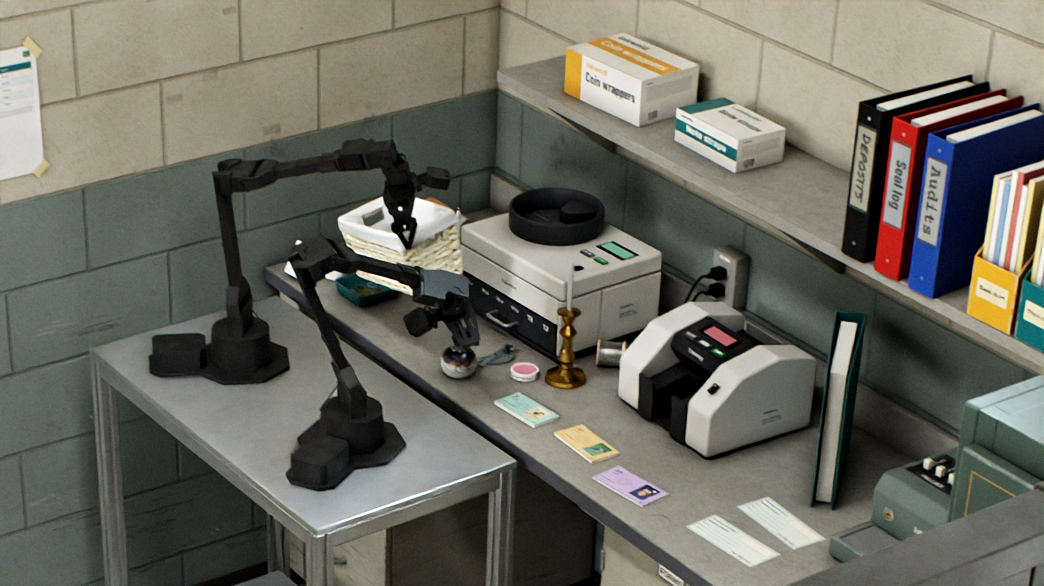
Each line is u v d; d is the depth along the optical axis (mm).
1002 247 3991
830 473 4493
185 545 5672
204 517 5666
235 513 5715
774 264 4899
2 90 4846
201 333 5155
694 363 4739
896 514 4303
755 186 4562
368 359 5056
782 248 4862
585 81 4915
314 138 5344
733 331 4867
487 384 4942
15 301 5095
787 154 4702
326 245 4488
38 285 5109
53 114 4940
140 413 5418
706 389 4648
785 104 4728
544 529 5653
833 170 4633
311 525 4468
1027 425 3457
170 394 4913
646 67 4834
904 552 1490
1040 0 4089
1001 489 3461
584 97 4934
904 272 4201
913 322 4591
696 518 4482
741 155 4603
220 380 4949
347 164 4738
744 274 4969
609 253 5038
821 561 4354
